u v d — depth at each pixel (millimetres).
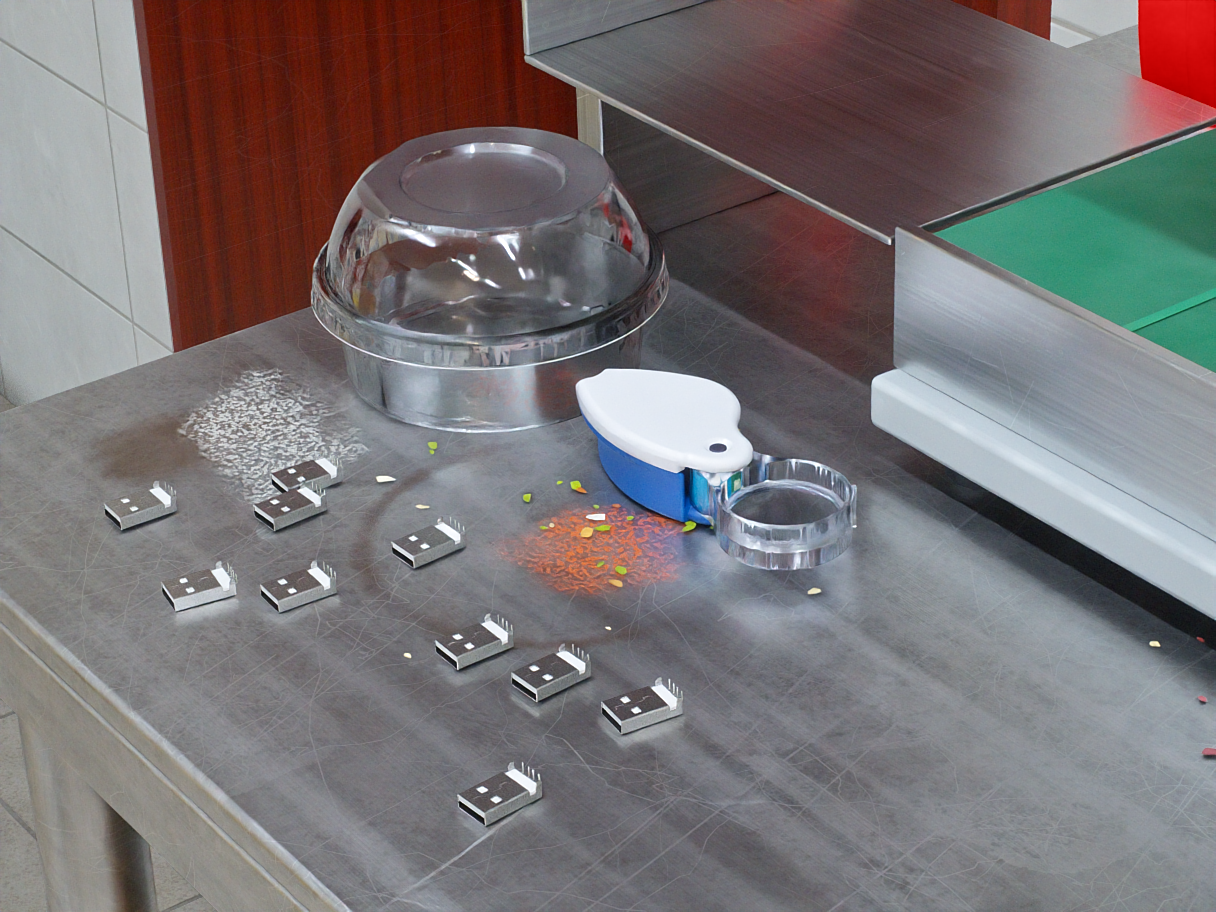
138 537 930
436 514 937
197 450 977
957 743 821
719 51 1065
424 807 803
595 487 948
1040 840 782
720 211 1123
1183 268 901
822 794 803
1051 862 774
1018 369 897
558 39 1072
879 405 943
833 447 965
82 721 878
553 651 867
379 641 875
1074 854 776
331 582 895
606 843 787
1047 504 890
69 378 2722
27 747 1010
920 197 953
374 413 995
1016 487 900
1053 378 885
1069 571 895
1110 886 764
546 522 930
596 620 881
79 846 1022
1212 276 896
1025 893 763
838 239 1098
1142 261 906
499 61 2578
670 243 1100
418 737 832
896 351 944
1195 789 799
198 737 835
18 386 2835
